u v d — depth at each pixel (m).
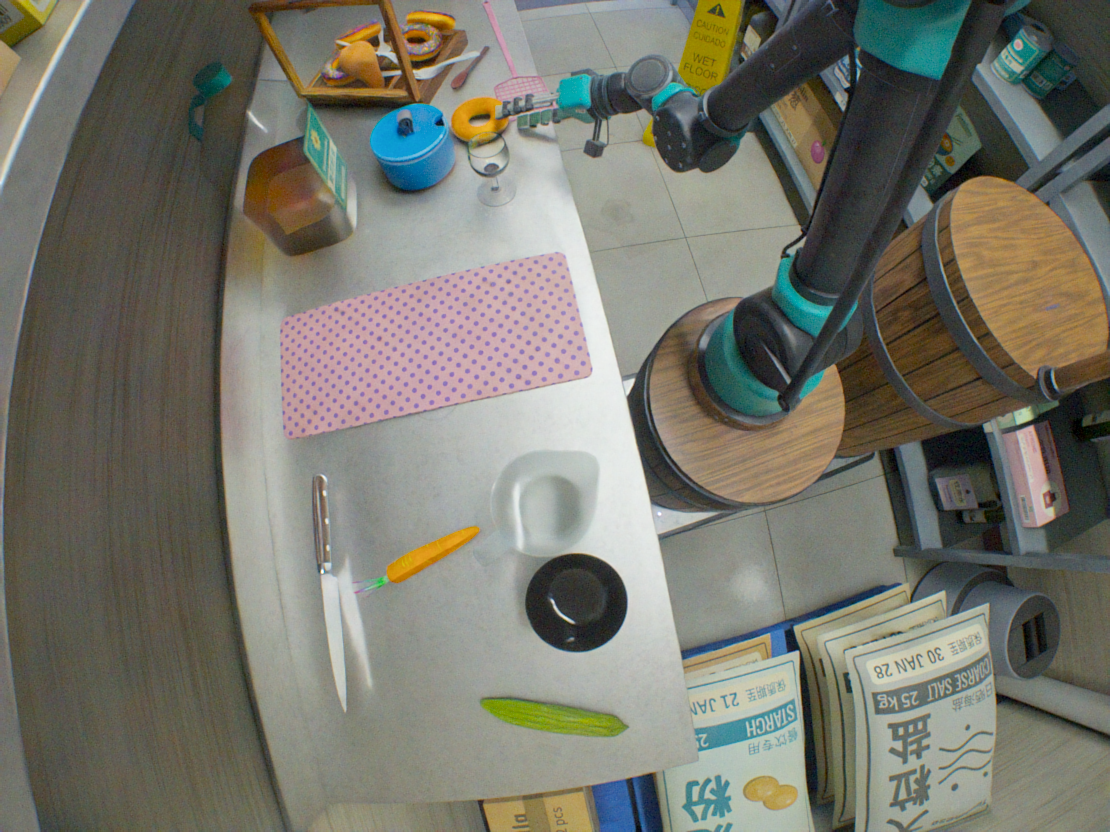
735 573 1.376
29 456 0.270
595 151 0.649
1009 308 0.469
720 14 1.121
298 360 0.667
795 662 0.981
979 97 0.964
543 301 0.669
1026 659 0.898
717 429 0.733
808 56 0.300
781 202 1.656
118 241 0.398
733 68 1.653
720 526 1.410
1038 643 0.957
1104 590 0.831
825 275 0.426
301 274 0.705
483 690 0.562
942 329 0.540
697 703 0.964
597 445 0.627
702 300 1.573
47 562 0.267
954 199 0.508
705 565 1.386
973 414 0.593
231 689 0.448
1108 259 0.549
